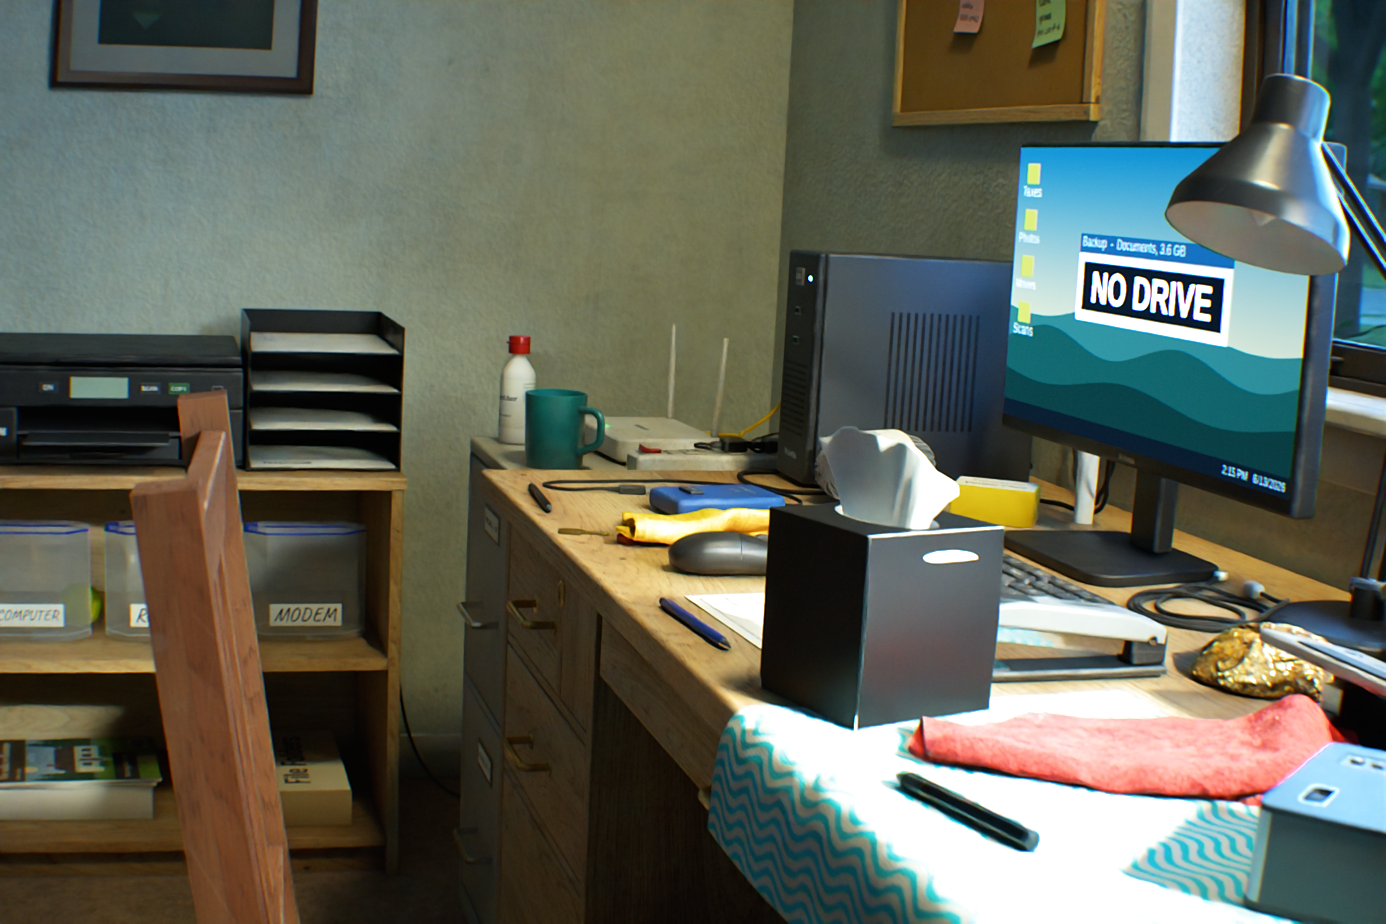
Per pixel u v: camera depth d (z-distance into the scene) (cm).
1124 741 101.4
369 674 274.8
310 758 270.9
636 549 157.9
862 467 112.6
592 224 296.7
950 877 82.5
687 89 297.8
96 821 250.5
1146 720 105.3
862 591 105.1
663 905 164.0
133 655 243.2
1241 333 143.2
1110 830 90.1
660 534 157.8
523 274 294.5
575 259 296.8
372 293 287.3
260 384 250.0
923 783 93.8
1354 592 133.6
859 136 272.4
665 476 199.1
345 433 278.3
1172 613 140.3
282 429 246.0
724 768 107.7
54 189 268.6
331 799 257.4
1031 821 91.3
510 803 196.1
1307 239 119.8
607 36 292.0
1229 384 145.0
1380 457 149.8
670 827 162.9
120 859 246.4
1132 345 160.5
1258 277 140.7
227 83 272.5
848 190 276.8
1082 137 204.9
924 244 249.0
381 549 259.1
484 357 294.8
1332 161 119.0
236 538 118.9
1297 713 98.4
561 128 292.3
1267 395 139.6
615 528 160.4
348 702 294.9
